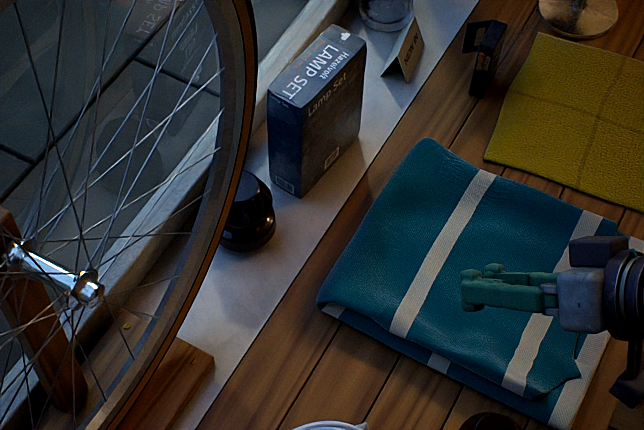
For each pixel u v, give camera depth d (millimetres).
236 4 927
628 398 762
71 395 1131
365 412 1169
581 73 1481
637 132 1416
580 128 1419
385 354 1213
